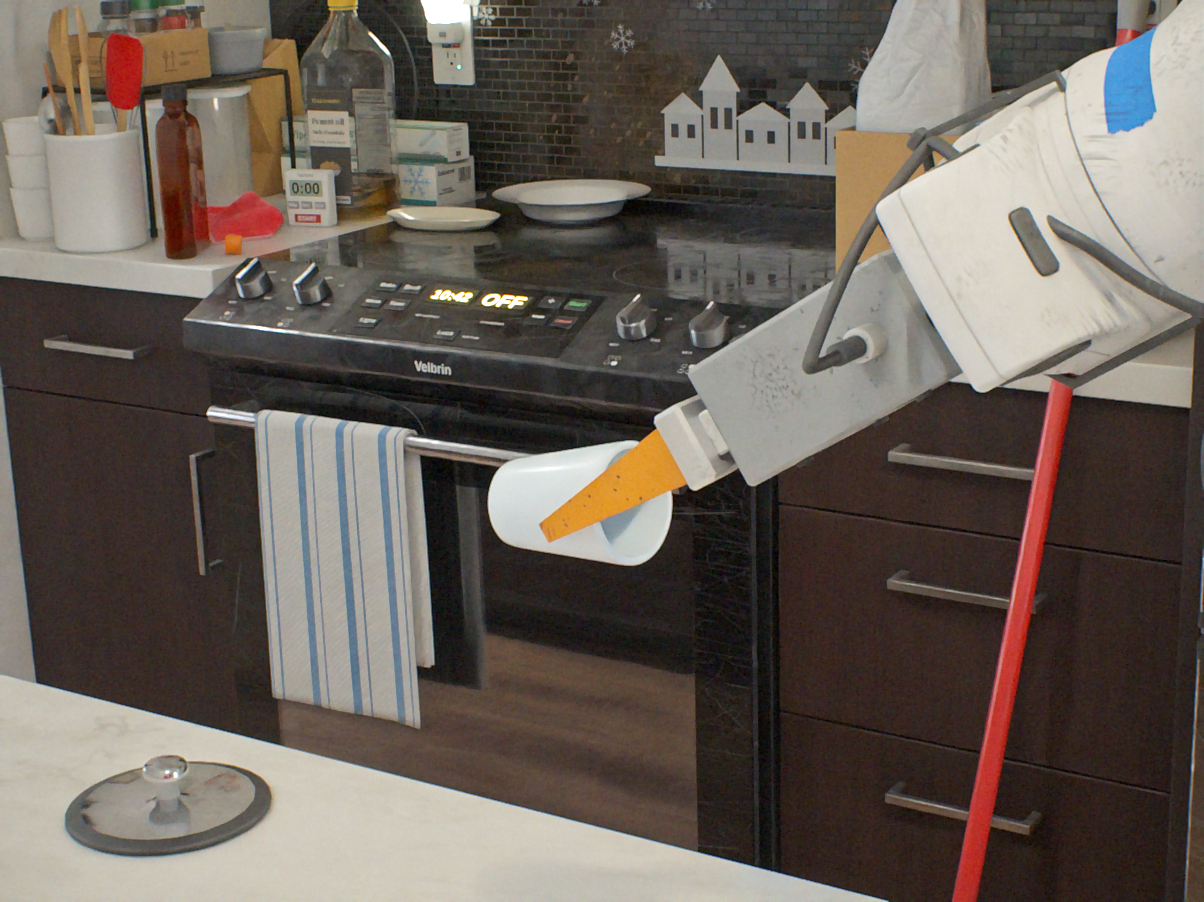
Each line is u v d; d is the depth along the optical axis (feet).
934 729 7.060
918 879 7.249
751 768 7.313
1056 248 1.972
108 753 3.661
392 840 3.299
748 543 7.079
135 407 8.763
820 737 7.318
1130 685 6.629
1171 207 1.941
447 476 7.721
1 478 9.260
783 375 2.205
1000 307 1.908
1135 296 2.000
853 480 6.984
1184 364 6.234
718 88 9.137
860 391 2.158
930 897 7.241
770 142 9.066
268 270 8.236
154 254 8.586
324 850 3.273
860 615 7.103
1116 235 1.965
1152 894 6.775
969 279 1.905
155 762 3.399
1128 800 6.736
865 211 7.184
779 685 7.401
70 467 9.074
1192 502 6.148
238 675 8.598
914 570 6.946
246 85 9.601
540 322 7.405
